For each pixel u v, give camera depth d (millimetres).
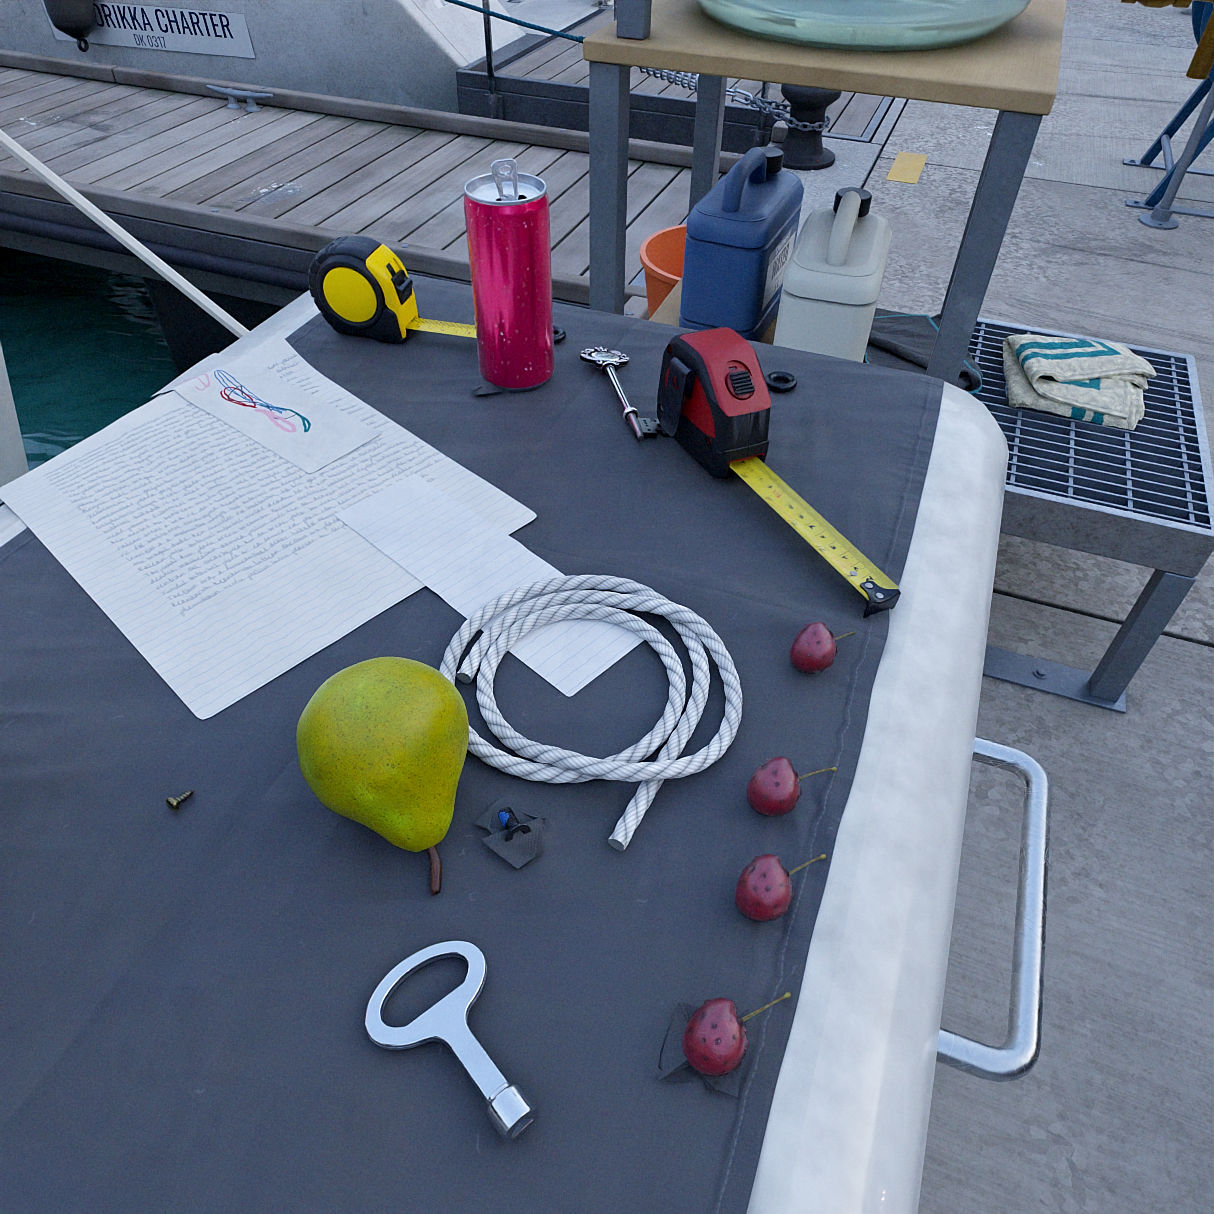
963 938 983
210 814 383
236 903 354
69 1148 293
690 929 350
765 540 519
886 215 2457
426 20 3380
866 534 524
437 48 3420
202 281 2435
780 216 1195
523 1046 318
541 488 551
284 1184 287
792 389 633
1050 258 2268
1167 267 2239
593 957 341
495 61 3535
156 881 360
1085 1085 878
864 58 870
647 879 365
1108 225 2427
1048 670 1260
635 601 467
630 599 468
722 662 438
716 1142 297
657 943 346
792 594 485
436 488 548
